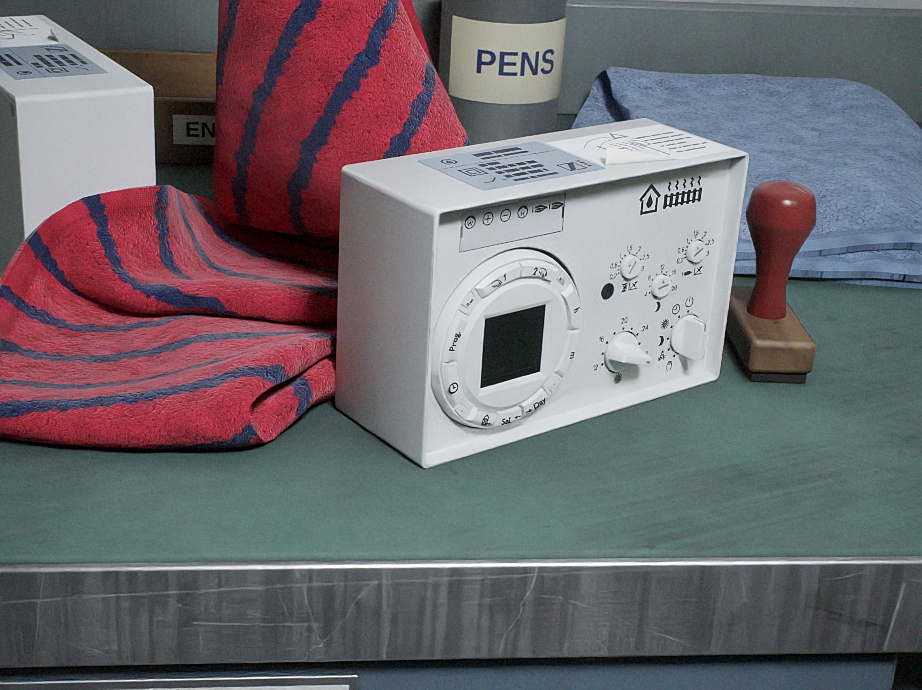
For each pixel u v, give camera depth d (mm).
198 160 813
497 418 525
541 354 528
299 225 622
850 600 477
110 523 466
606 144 553
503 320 513
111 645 455
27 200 584
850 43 952
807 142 800
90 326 584
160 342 566
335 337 545
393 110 563
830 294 684
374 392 523
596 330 548
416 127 567
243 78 580
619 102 877
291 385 532
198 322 577
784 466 526
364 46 557
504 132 857
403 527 473
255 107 581
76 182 592
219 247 656
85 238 588
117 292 584
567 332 533
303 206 597
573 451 528
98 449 510
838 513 497
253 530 467
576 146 548
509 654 472
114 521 467
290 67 563
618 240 538
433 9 916
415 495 493
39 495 480
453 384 505
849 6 969
